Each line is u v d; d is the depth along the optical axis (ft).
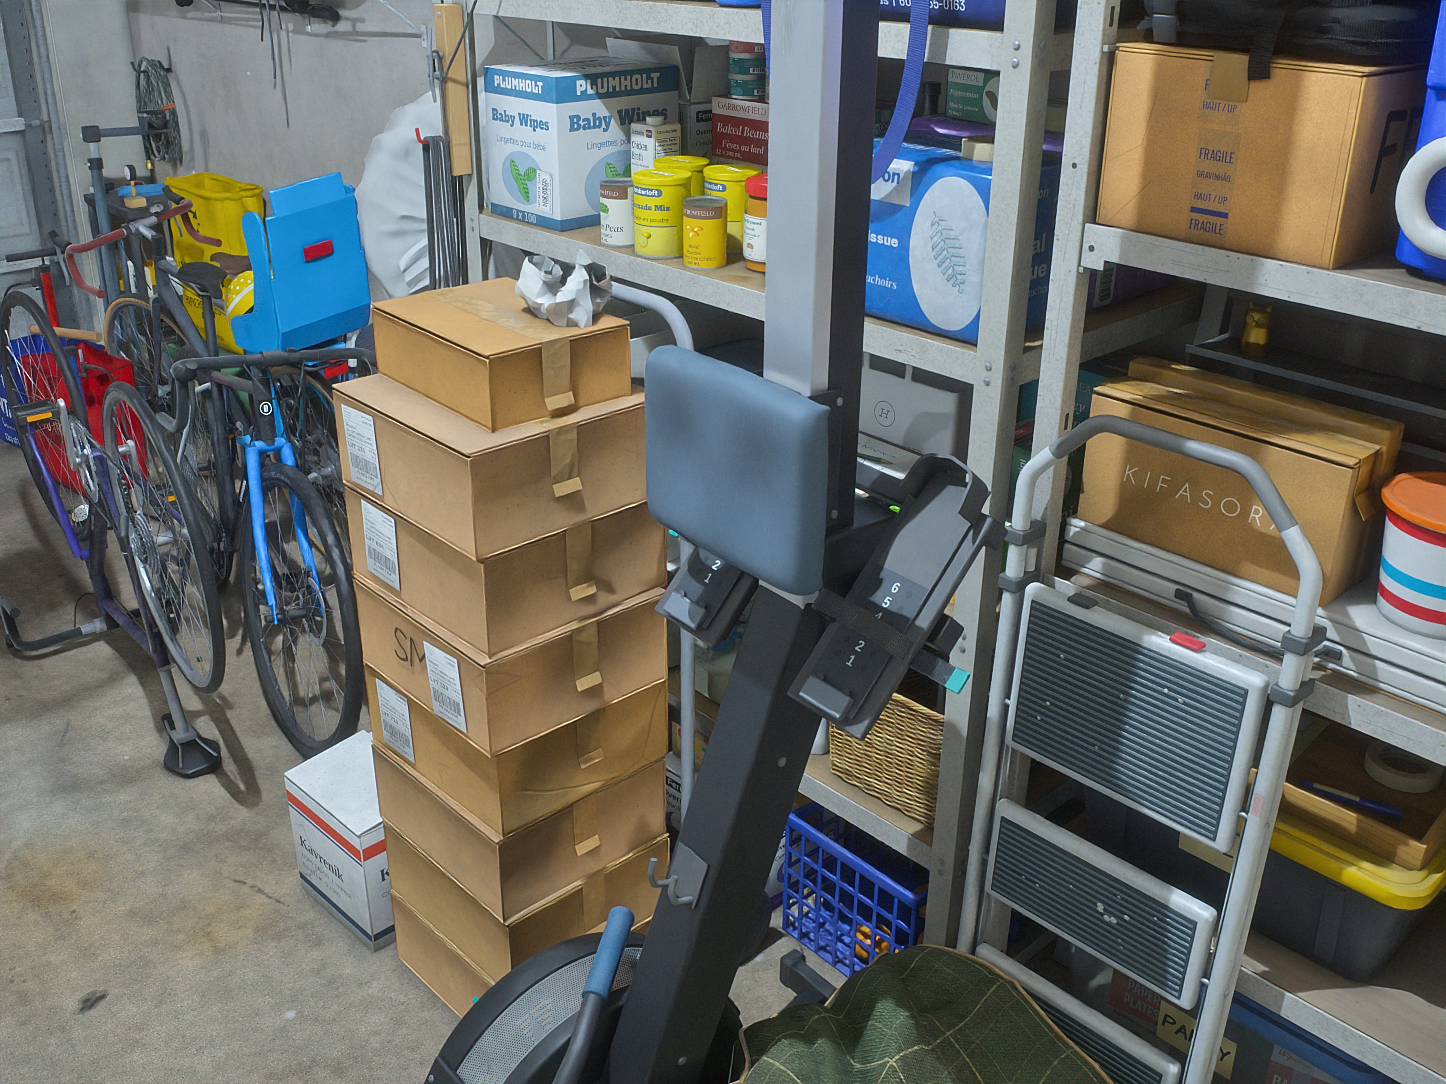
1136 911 6.251
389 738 7.815
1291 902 6.212
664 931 5.889
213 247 15.745
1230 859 6.382
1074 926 6.555
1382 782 6.328
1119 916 6.337
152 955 8.653
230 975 8.506
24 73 16.955
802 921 8.767
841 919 9.030
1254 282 5.276
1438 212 4.828
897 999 6.363
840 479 5.401
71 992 8.338
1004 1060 6.388
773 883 9.026
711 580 5.906
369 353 10.407
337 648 12.239
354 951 8.725
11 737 10.875
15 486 15.501
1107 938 6.422
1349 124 4.891
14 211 17.536
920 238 6.472
